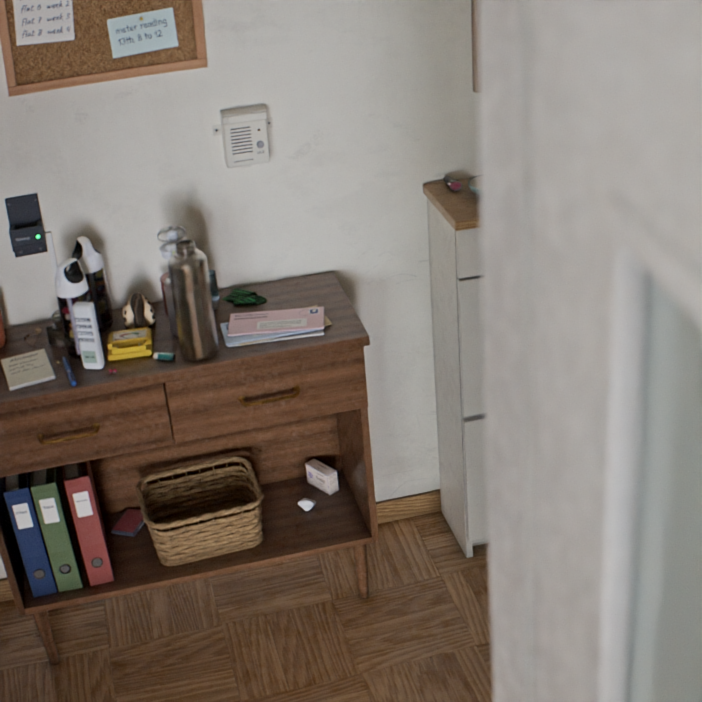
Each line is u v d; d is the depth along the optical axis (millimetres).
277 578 3199
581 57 751
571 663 1008
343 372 2732
